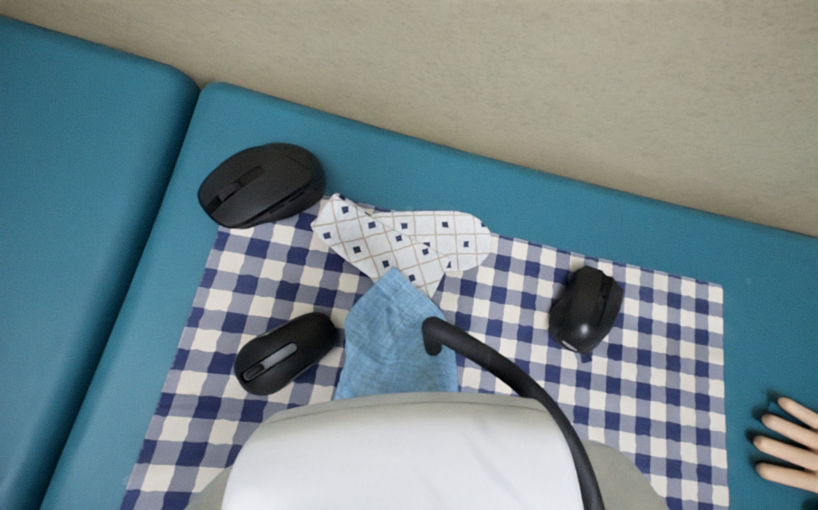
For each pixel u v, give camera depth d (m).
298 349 0.309
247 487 0.060
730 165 0.447
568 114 0.396
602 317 0.374
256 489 0.060
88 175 0.331
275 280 0.346
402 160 0.397
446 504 0.058
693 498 0.398
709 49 0.296
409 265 0.372
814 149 0.397
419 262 0.375
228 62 0.417
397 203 0.387
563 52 0.317
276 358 0.306
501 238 0.405
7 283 0.306
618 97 0.360
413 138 0.410
